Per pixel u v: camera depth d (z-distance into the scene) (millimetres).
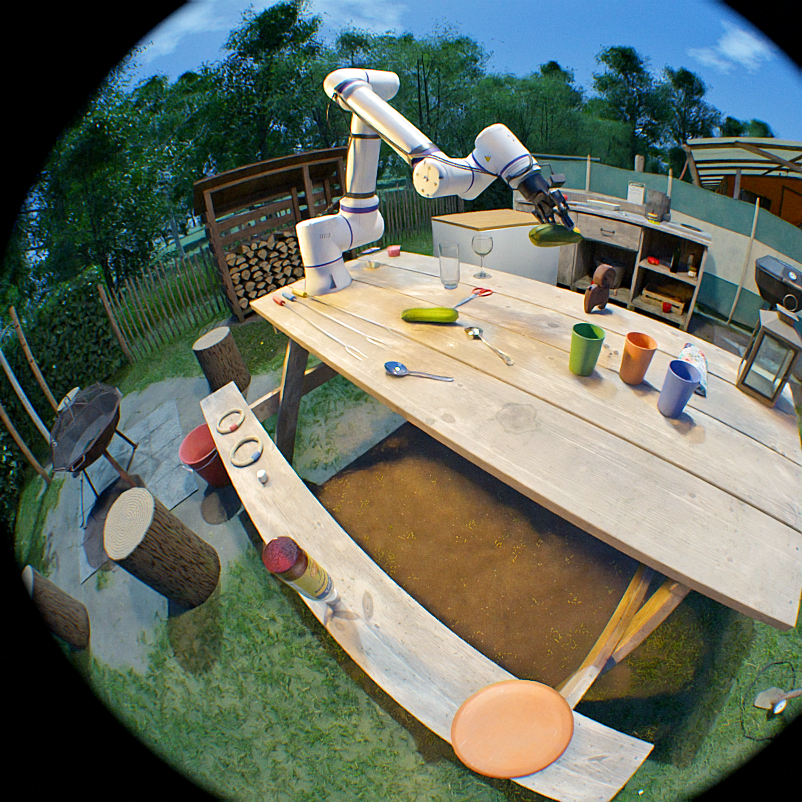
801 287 1262
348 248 1170
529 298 1013
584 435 549
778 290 1440
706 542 354
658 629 765
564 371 699
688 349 689
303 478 1382
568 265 2699
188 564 804
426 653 499
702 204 2085
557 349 769
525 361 734
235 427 1004
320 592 492
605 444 529
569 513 438
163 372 2229
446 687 440
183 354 2456
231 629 784
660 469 474
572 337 648
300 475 1402
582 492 458
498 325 877
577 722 348
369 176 1000
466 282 1140
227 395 1176
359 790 367
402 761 486
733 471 441
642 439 529
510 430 570
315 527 731
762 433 499
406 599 595
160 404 1871
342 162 2867
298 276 3241
